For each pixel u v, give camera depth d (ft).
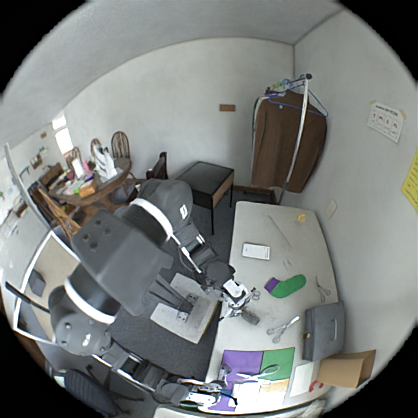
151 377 0.371
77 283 0.347
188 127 5.716
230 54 3.204
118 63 3.212
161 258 0.744
